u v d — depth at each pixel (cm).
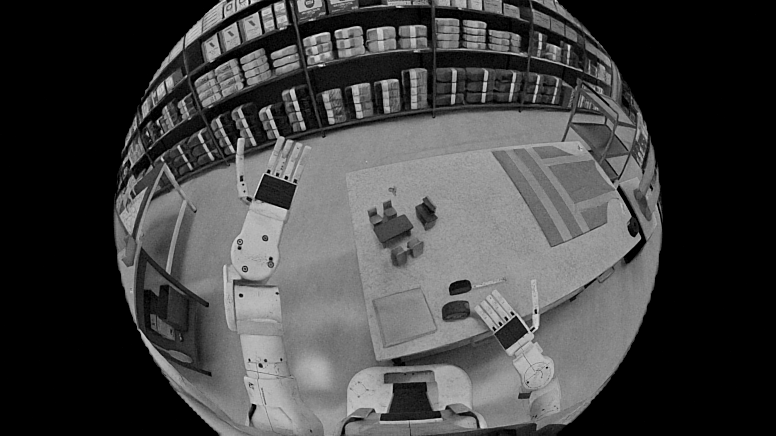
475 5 153.5
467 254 73.5
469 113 262.7
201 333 130.2
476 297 65.1
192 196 222.2
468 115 259.9
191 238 185.2
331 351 127.7
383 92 227.1
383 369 88.9
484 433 6.9
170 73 133.3
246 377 27.7
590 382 83.3
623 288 119.4
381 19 195.5
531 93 250.6
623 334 93.8
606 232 71.1
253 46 182.3
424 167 97.4
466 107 252.8
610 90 236.7
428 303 65.7
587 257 66.7
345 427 25.4
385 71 248.4
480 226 79.1
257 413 25.2
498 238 75.7
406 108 246.6
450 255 73.9
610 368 79.2
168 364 8.7
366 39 203.2
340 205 192.4
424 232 79.5
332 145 240.8
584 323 115.4
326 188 204.8
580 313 120.7
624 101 282.7
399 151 225.9
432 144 229.3
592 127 162.0
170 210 214.3
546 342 115.5
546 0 118.0
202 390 98.8
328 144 242.6
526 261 69.7
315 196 200.5
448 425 18.9
